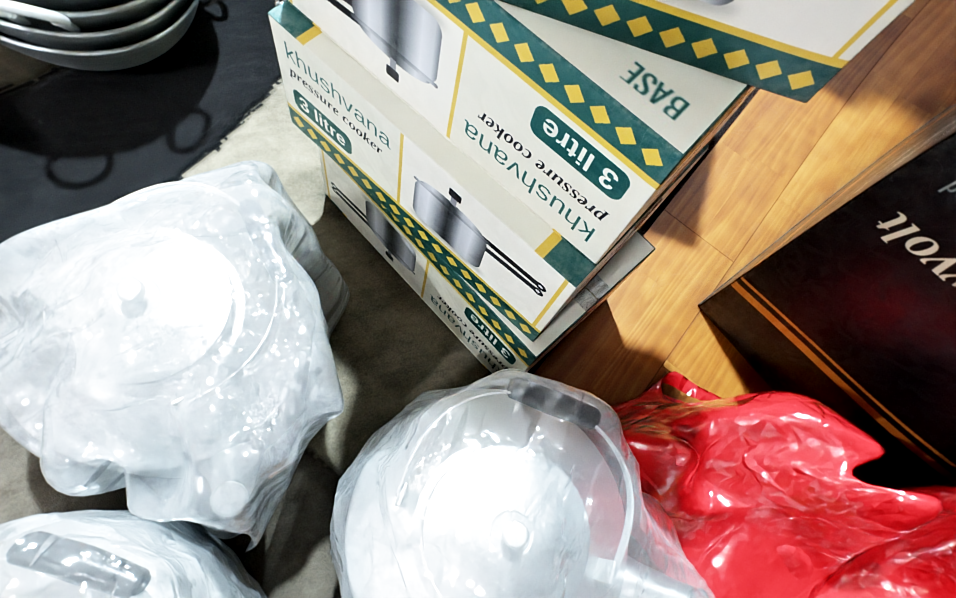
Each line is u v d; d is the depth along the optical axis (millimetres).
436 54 445
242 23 902
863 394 714
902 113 1071
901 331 629
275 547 666
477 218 525
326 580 663
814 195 979
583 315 654
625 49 375
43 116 798
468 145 500
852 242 614
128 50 729
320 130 635
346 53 531
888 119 1062
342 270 792
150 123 820
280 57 579
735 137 995
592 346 822
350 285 786
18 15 674
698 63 374
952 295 569
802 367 769
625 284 864
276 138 844
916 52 1123
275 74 881
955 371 611
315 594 656
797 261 681
